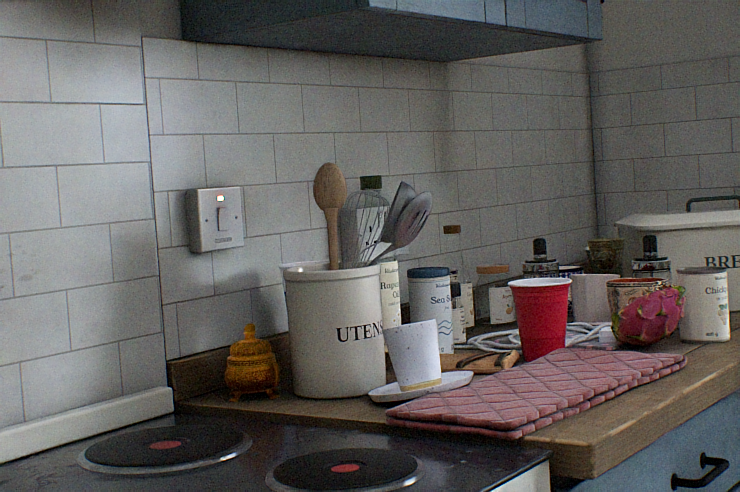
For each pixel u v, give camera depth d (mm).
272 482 1088
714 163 2479
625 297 1788
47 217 1350
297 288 1461
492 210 2246
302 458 1159
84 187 1397
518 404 1259
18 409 1310
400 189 1486
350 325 1448
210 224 1544
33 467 1229
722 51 2455
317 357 1452
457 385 1373
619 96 2597
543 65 2463
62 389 1363
